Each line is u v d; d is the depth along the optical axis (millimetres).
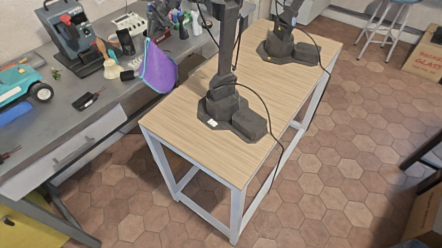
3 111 810
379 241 1365
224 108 846
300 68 1084
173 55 1064
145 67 958
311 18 2511
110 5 1326
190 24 1224
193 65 1751
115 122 993
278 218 1465
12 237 1075
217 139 856
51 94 864
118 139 1878
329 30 2738
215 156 812
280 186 1591
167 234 1428
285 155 1579
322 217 1461
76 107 860
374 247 1347
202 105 950
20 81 799
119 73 984
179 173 1676
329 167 1665
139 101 1864
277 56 1118
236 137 858
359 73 2262
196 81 1053
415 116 1919
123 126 1774
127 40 1019
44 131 818
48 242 1263
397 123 1885
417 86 2132
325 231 1408
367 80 2199
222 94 850
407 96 2057
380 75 2235
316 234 1400
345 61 2381
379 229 1405
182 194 1436
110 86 950
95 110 871
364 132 1839
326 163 1685
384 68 2299
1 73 824
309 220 1450
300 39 1227
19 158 753
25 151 769
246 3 1345
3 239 1044
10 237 1067
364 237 1381
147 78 965
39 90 825
